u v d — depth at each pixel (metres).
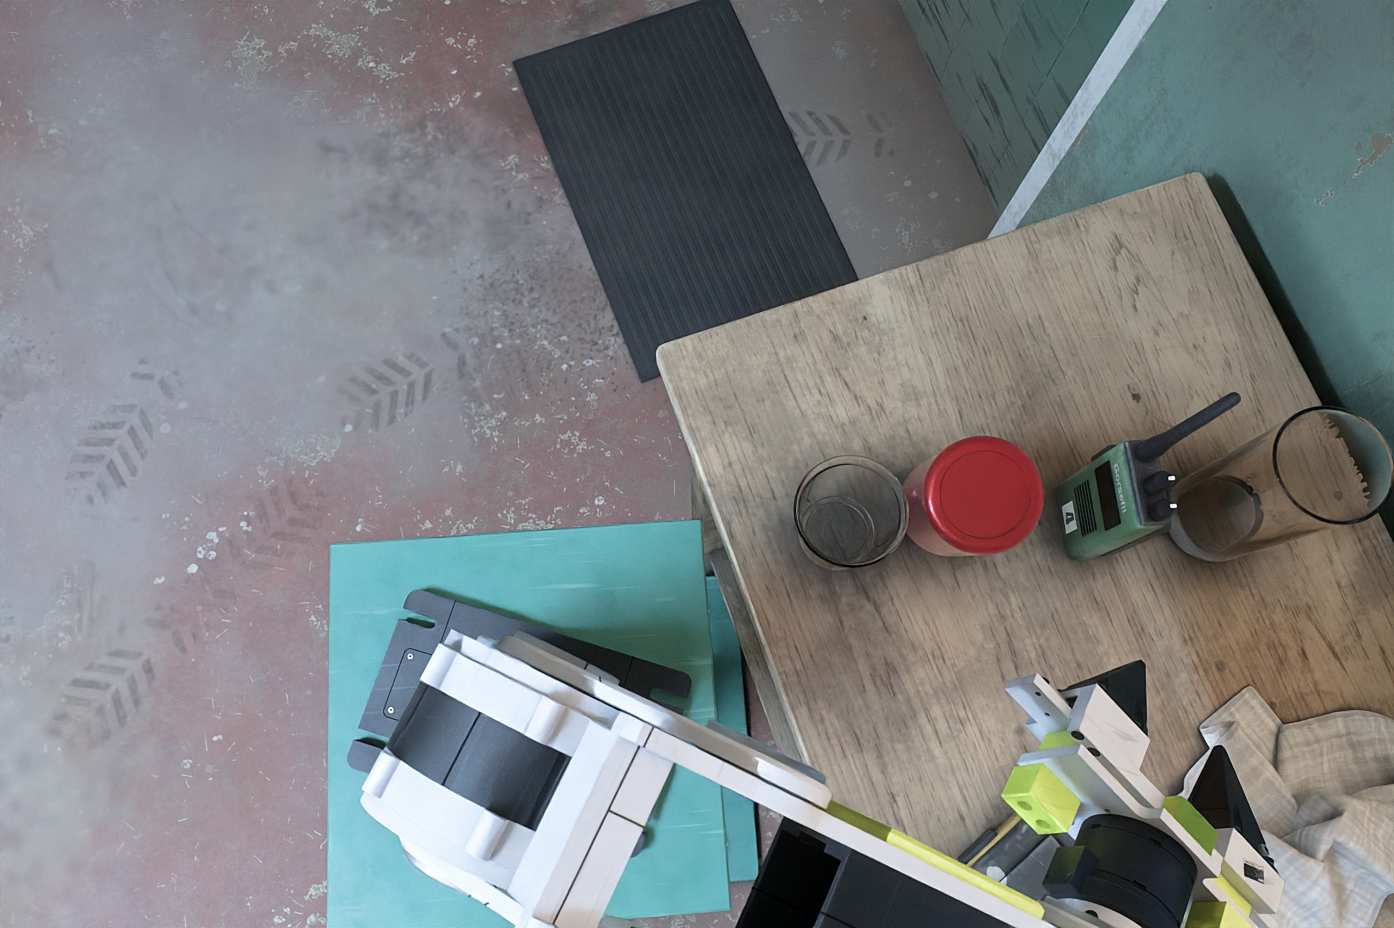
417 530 1.537
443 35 1.740
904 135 1.713
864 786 0.710
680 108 1.710
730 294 1.634
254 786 1.445
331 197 1.664
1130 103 0.955
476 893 0.323
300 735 1.463
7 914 1.399
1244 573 0.752
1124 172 0.998
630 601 0.751
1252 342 0.795
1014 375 0.784
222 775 1.448
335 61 1.724
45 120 1.686
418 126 1.698
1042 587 0.746
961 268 0.805
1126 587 0.747
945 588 0.744
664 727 0.321
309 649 1.492
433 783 0.325
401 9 1.750
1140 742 0.531
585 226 1.657
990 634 0.737
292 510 1.540
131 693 1.472
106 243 1.637
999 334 0.792
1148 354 0.791
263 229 1.648
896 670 0.730
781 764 0.307
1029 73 1.443
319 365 1.596
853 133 1.712
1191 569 0.751
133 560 1.517
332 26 1.739
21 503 1.534
